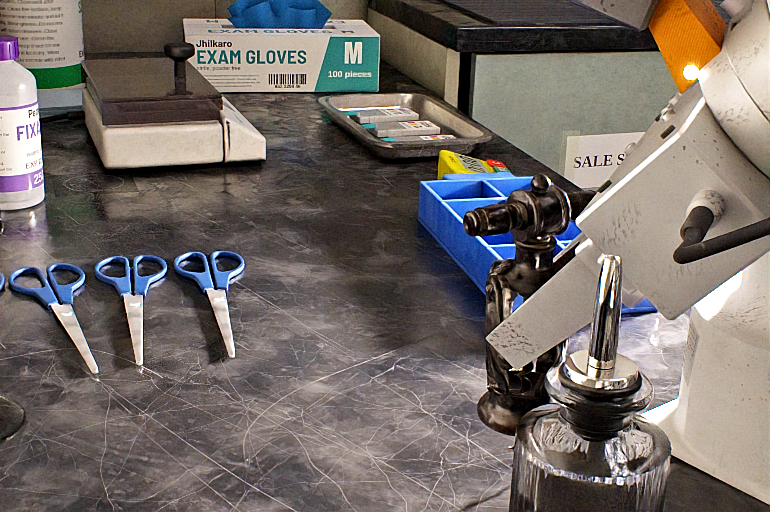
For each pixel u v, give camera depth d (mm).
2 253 812
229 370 646
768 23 386
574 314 454
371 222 907
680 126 388
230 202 944
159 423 585
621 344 699
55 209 910
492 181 917
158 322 706
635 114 1430
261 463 551
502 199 867
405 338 697
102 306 727
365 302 749
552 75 1377
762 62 385
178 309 727
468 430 590
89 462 547
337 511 514
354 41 1355
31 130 894
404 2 1501
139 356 651
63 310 710
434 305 748
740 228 350
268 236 867
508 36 1334
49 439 566
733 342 529
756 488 535
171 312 722
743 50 392
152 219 895
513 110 1378
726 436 543
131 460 550
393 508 518
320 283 778
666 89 1430
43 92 1244
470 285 785
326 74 1363
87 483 529
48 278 763
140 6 1569
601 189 417
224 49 1329
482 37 1325
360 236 874
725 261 391
